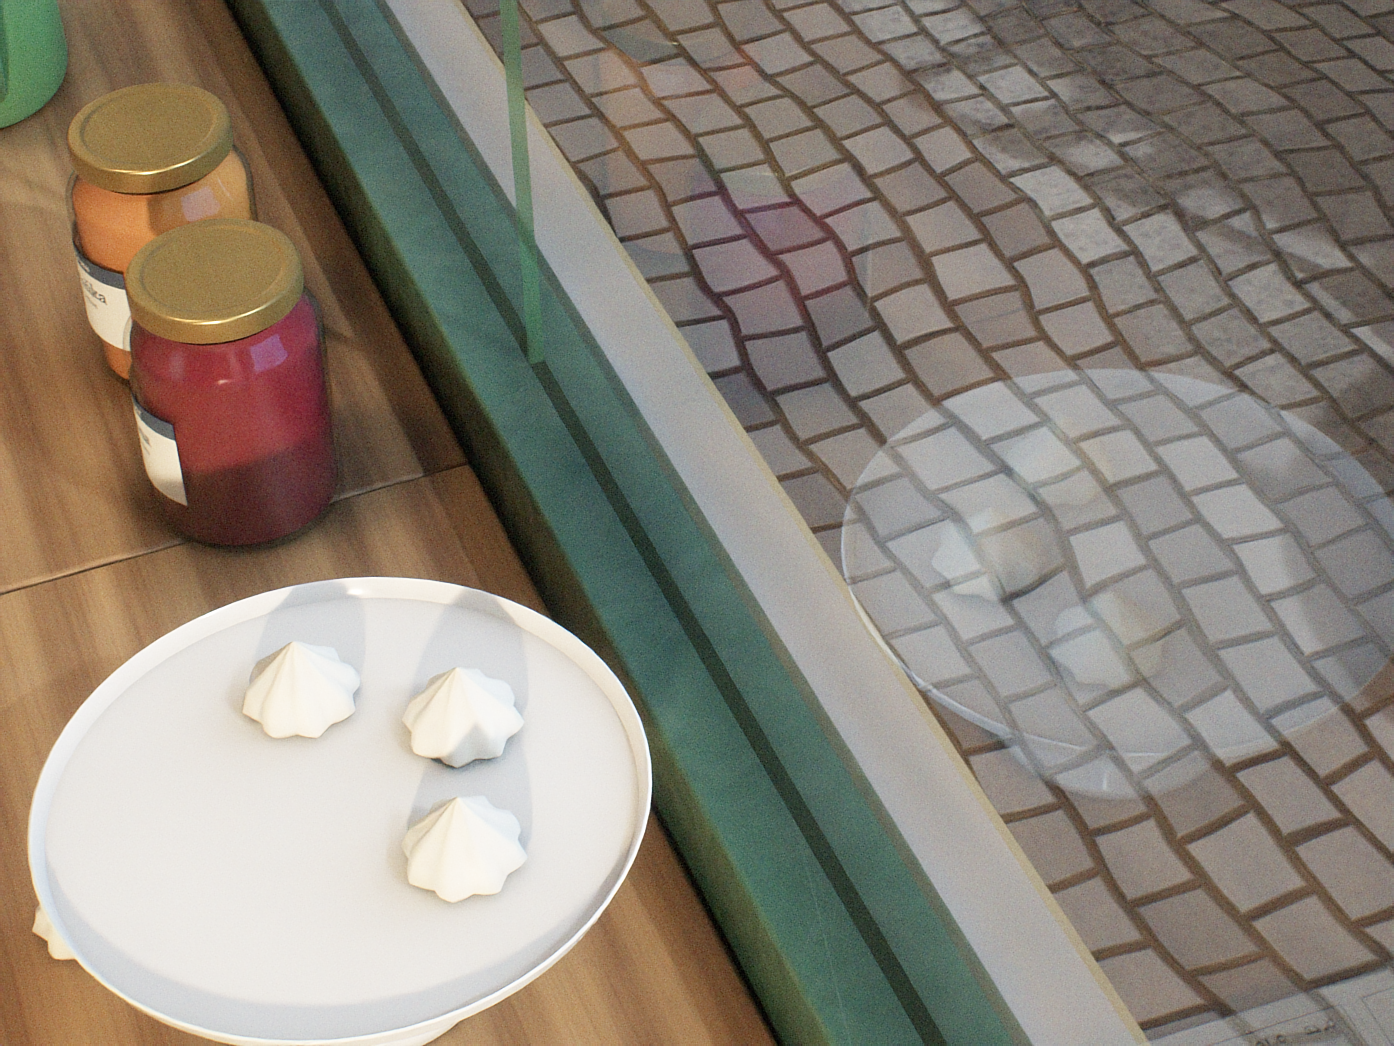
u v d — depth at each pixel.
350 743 1.089
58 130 1.612
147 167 1.332
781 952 1.056
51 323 1.464
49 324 1.464
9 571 1.311
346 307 1.469
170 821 1.059
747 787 1.122
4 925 1.139
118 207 1.350
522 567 1.304
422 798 1.065
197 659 1.128
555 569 1.258
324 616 1.147
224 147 1.355
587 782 1.069
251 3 1.654
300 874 1.036
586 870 1.034
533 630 1.135
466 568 1.304
